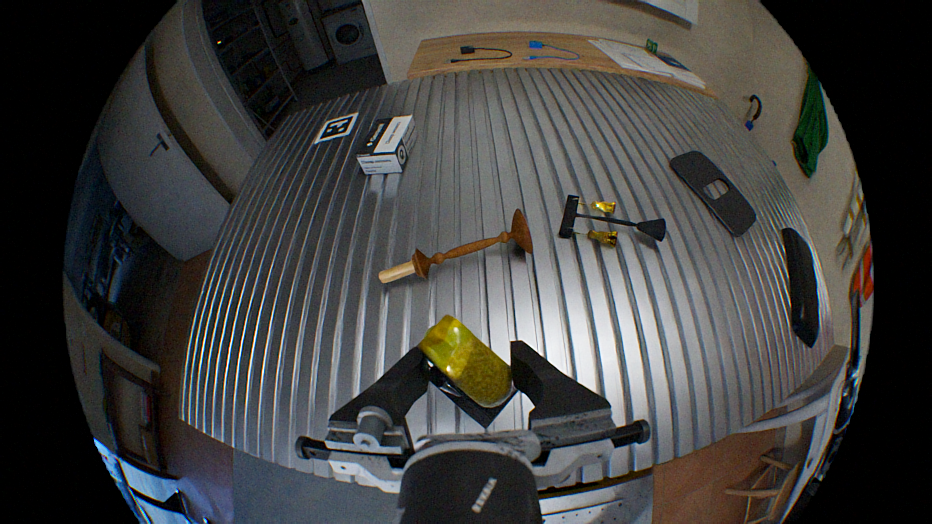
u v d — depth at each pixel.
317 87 2.664
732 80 0.731
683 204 0.382
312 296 0.376
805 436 0.343
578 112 0.507
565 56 0.678
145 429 0.735
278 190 0.503
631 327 0.309
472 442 0.095
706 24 0.497
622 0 0.604
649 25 0.678
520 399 0.302
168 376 1.187
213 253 0.457
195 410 0.306
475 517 0.065
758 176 0.403
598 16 0.718
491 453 0.091
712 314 0.299
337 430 0.122
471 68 0.682
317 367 0.341
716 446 0.779
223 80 0.873
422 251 0.387
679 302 0.313
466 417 0.289
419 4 0.726
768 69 0.377
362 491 0.902
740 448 0.727
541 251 0.368
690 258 0.347
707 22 0.480
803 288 0.242
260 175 0.548
